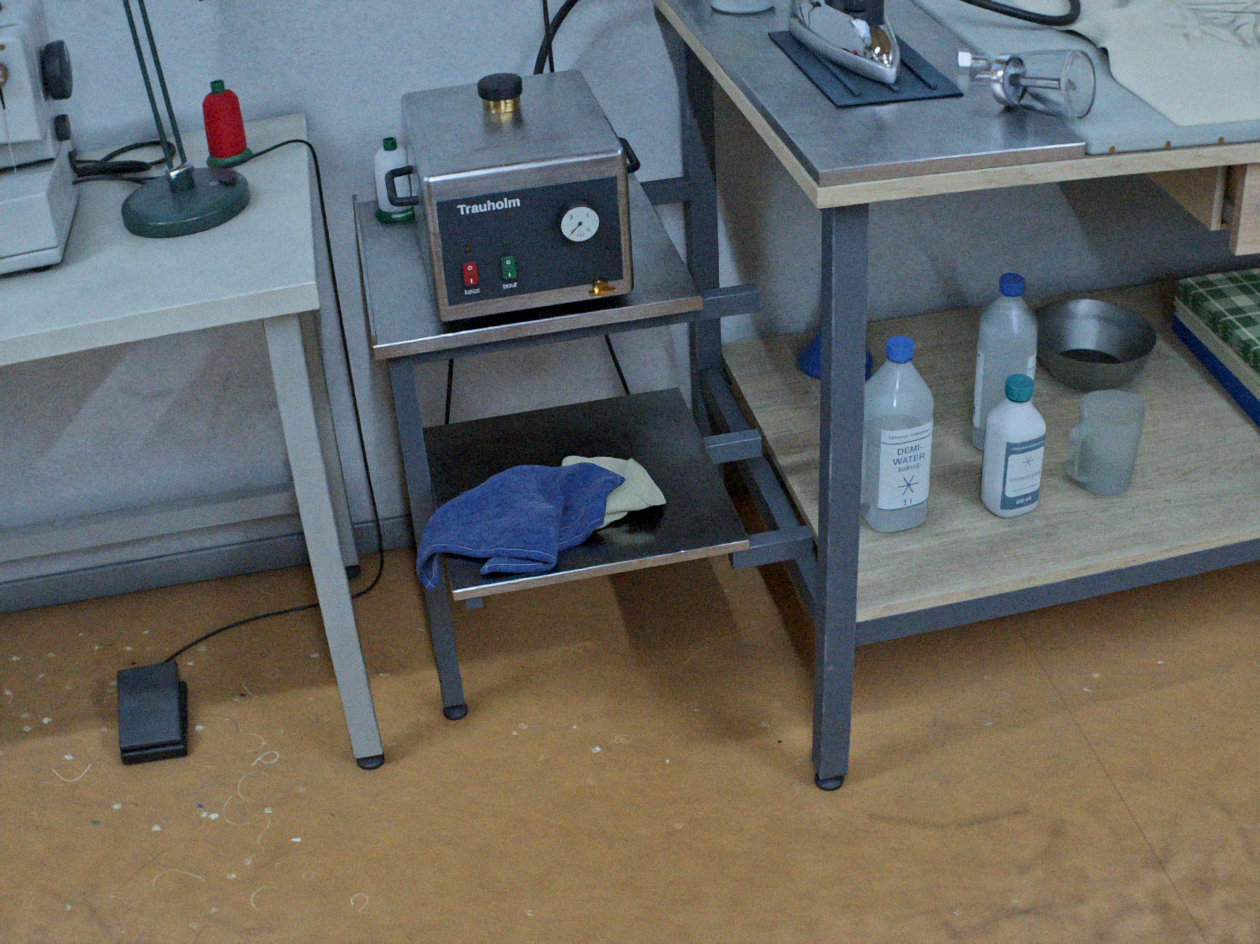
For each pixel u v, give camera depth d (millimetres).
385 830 2025
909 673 2224
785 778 2068
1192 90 1653
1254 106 1612
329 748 2159
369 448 2434
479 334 1845
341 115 2126
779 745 2121
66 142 1844
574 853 1978
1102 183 2446
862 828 1983
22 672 2317
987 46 1780
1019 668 2215
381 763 2125
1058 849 1923
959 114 1609
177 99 2057
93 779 2117
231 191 1824
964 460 2129
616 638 2327
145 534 2354
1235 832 1914
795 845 1967
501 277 1813
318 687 2267
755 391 2304
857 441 1734
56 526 2327
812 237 2394
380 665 2302
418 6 2063
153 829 2034
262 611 2420
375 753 2104
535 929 1875
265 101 2089
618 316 1871
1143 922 1808
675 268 1943
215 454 2379
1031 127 1575
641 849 1978
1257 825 1919
